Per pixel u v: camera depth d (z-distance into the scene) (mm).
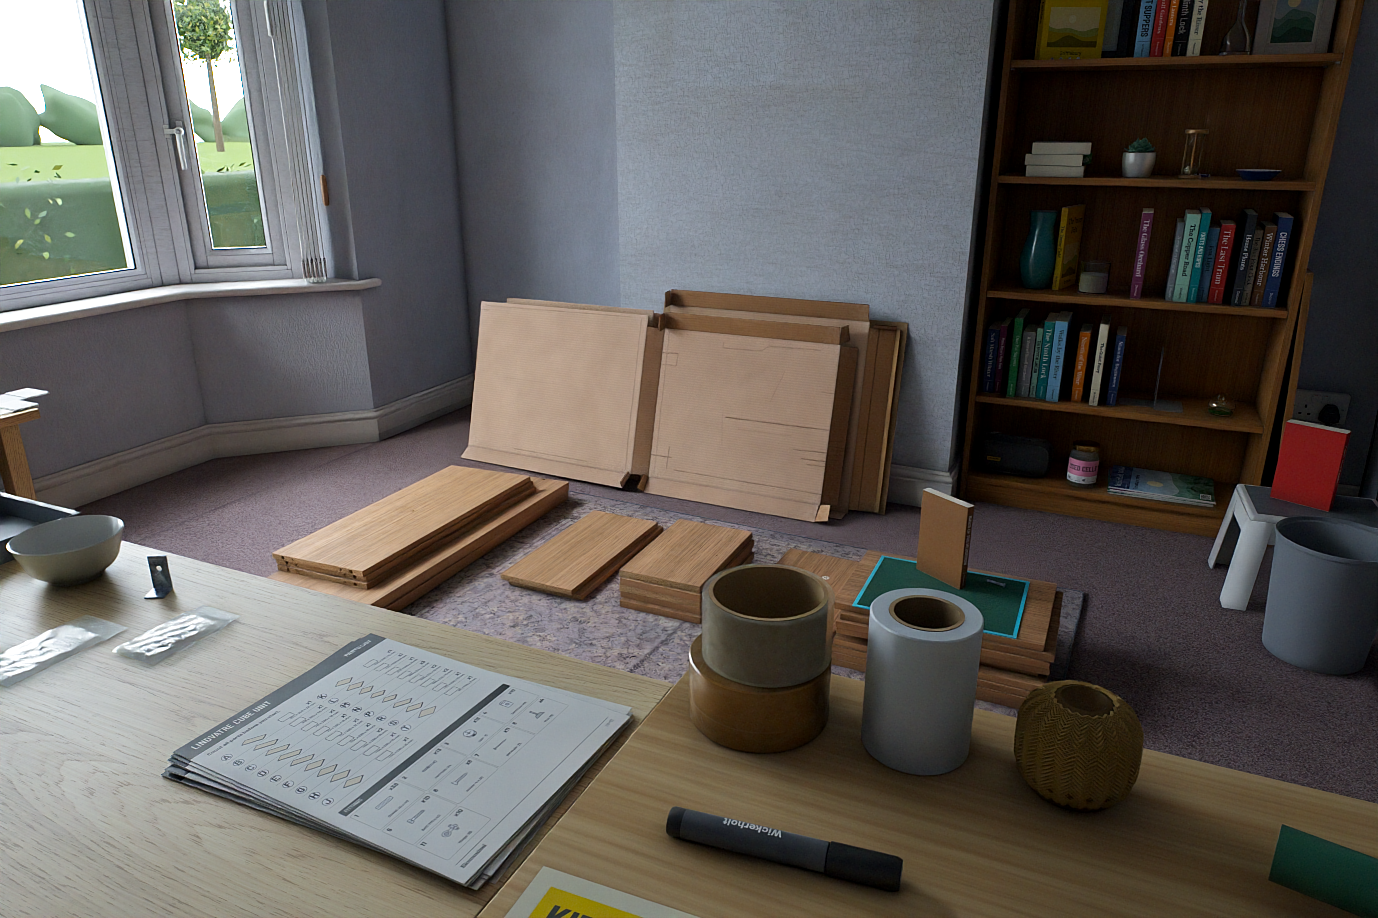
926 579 2137
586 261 3610
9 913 607
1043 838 558
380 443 3491
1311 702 1937
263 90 3154
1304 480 2289
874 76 2611
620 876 529
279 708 804
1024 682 1883
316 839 670
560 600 2331
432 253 3663
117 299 2961
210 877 637
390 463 3286
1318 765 1747
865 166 2695
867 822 570
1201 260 2529
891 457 2834
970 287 2761
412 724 783
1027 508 2907
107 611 982
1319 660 2030
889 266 2753
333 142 3193
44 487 2812
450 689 832
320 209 3306
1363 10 2432
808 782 605
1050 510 2879
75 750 765
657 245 3042
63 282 2919
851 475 2848
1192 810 581
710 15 2747
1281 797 592
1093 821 572
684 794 594
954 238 2654
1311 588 1994
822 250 2821
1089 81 2714
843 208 2757
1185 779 608
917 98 2582
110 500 2960
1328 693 1968
